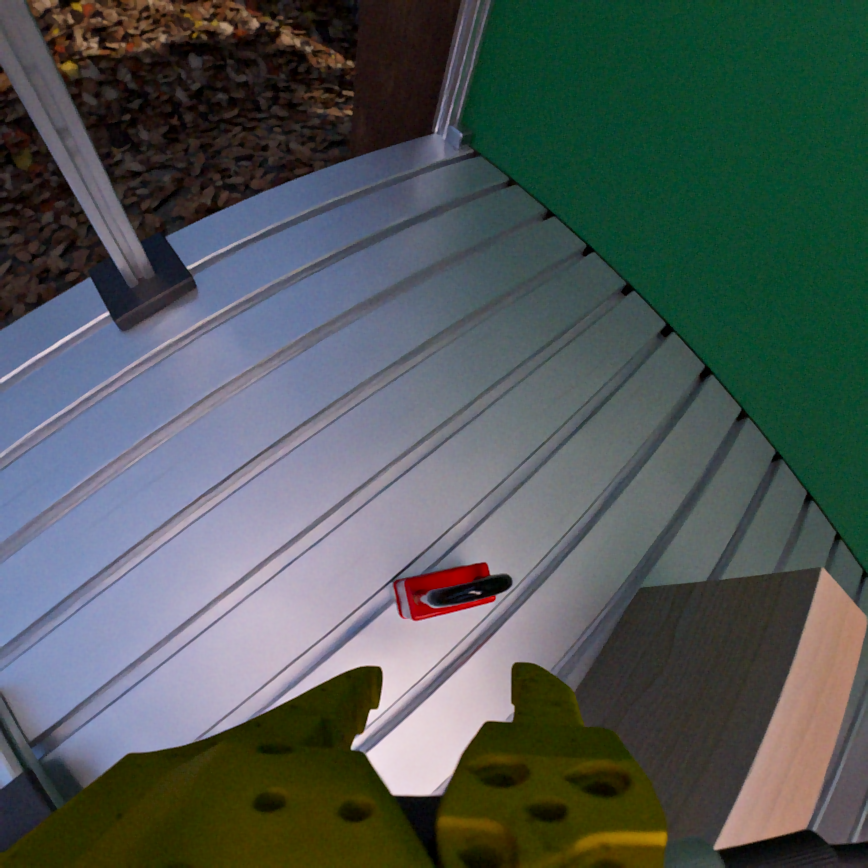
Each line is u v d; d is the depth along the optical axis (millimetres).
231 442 232
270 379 250
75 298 240
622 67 237
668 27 200
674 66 214
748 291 271
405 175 349
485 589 141
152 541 211
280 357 265
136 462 215
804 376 270
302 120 1643
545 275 348
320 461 239
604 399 312
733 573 269
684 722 139
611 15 218
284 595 209
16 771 133
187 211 1242
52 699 161
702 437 307
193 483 219
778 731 107
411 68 477
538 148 331
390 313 285
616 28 221
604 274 349
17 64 110
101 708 175
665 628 197
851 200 186
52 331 229
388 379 280
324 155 1460
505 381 299
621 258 342
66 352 226
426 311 292
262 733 62
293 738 61
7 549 186
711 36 187
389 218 319
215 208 1290
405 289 310
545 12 245
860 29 137
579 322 331
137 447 220
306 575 215
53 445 206
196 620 204
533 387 287
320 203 312
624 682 190
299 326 267
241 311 276
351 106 1740
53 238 1177
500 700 211
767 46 171
